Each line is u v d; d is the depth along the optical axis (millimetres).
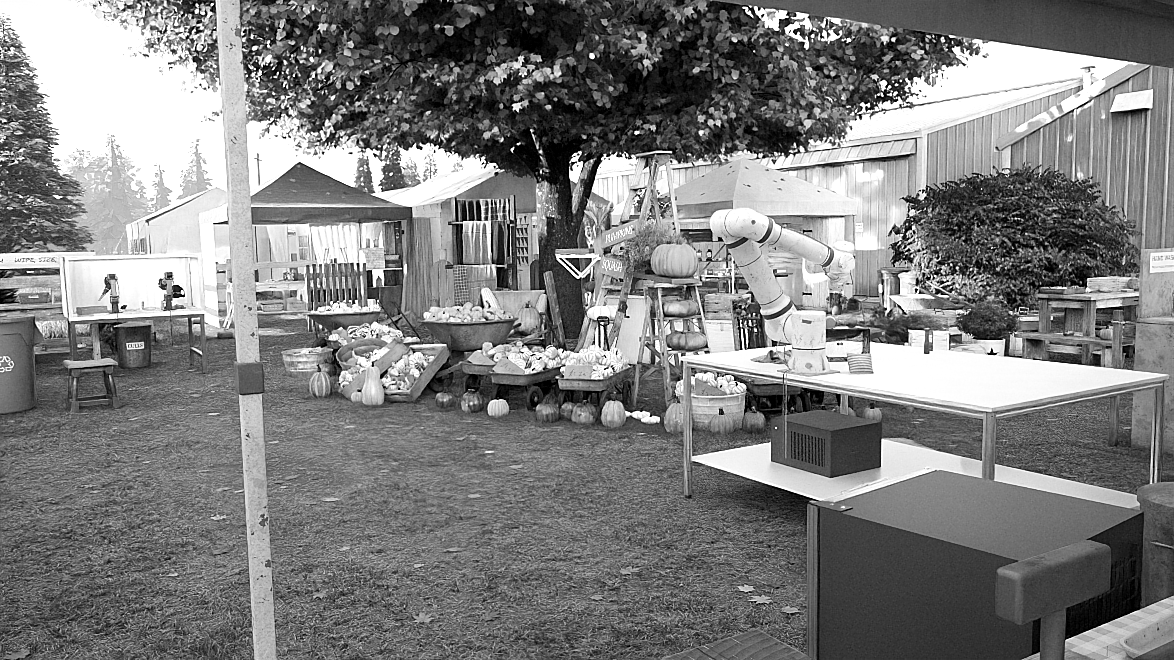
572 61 9321
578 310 13616
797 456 4762
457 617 3516
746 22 10415
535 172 13557
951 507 2040
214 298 16005
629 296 10272
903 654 1918
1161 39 3319
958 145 19936
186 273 11080
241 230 1677
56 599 3775
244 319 1692
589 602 3642
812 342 4250
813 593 2096
